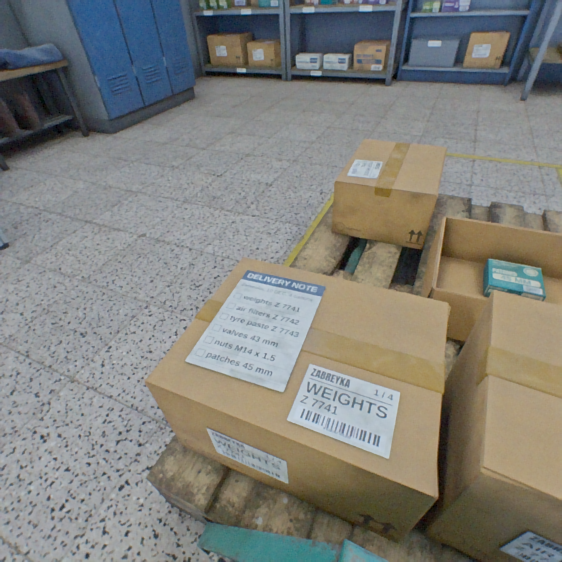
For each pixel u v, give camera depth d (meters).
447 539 0.466
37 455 0.746
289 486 0.499
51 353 0.955
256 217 1.452
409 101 2.638
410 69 3.040
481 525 0.395
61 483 0.701
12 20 2.083
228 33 3.557
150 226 1.437
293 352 0.477
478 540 0.424
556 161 1.724
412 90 2.877
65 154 2.124
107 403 0.832
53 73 2.243
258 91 3.100
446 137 2.039
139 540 0.623
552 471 0.318
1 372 0.915
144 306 1.079
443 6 2.728
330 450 0.379
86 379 0.886
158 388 0.454
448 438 0.478
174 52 2.634
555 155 1.778
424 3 2.751
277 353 0.477
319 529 0.523
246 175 1.770
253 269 0.621
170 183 1.741
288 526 0.509
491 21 2.806
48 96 2.372
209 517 0.544
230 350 0.484
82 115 2.376
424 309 0.529
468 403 0.432
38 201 1.660
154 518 0.648
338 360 0.466
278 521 0.515
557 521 0.322
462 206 1.168
